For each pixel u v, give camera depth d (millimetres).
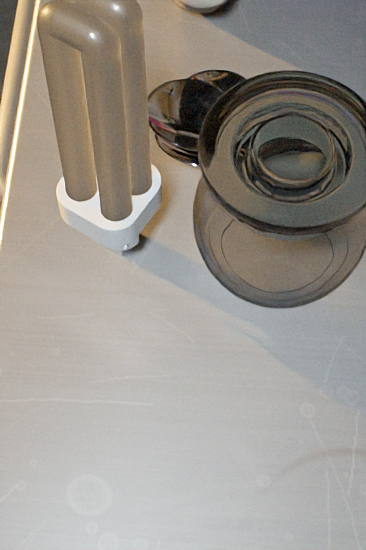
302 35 516
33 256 464
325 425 431
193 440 429
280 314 453
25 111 497
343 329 450
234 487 420
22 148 488
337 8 523
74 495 419
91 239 468
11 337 448
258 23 519
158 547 410
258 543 411
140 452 427
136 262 463
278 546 411
